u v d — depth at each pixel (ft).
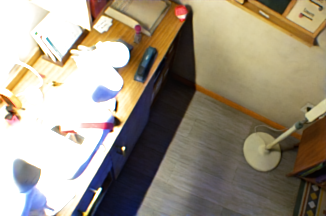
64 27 4.122
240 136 7.815
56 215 3.631
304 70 5.985
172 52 6.429
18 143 2.053
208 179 7.106
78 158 2.269
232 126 7.833
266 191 7.532
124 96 4.449
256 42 5.722
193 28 5.919
